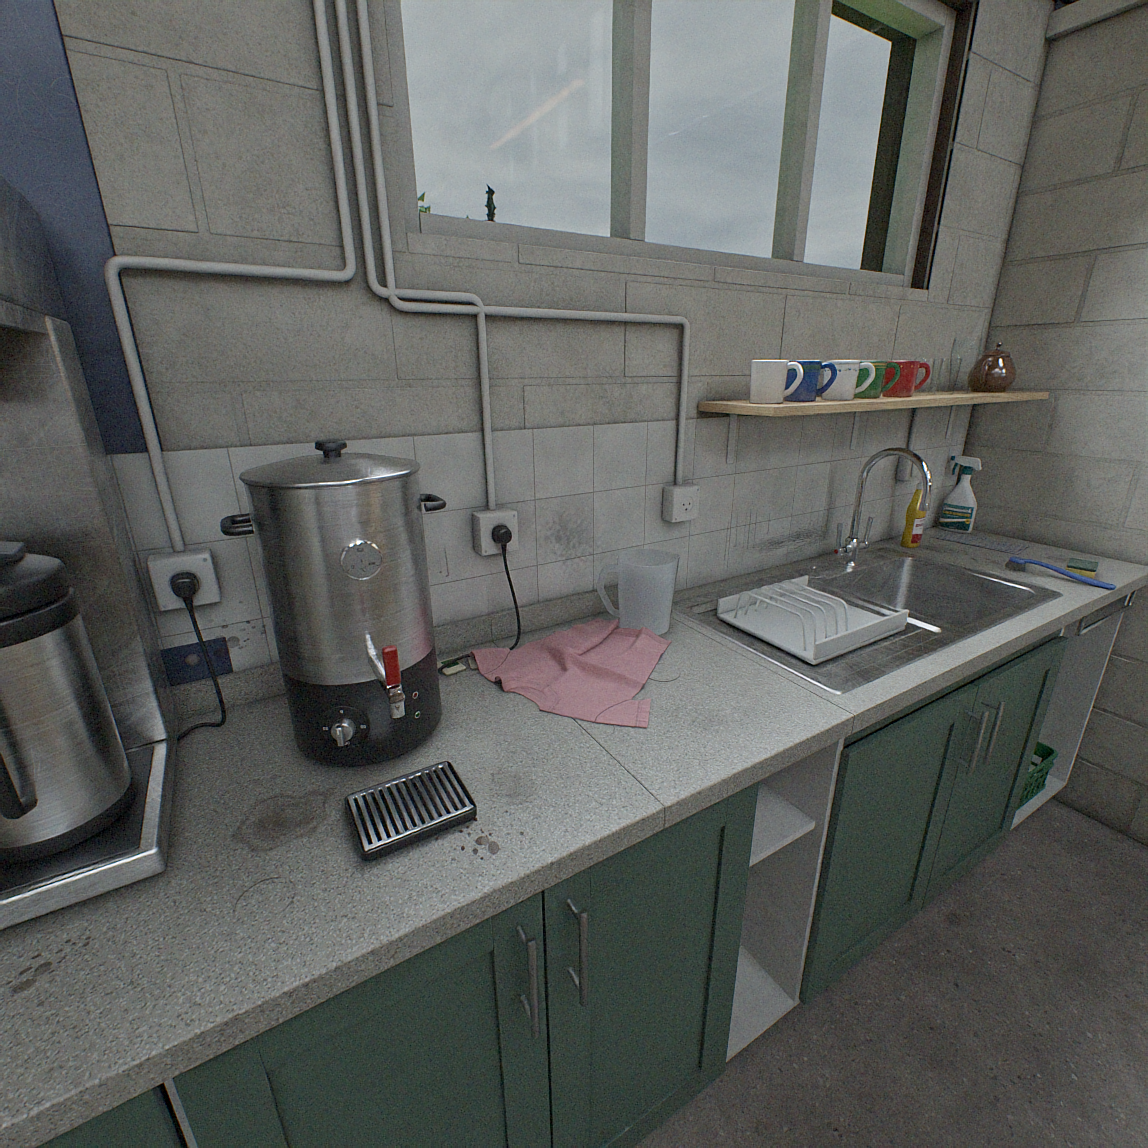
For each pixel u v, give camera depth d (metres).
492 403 1.145
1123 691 1.853
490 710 1.014
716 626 1.334
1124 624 1.821
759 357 1.480
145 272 0.823
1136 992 1.439
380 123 0.919
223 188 0.842
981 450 2.081
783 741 0.926
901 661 1.168
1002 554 1.844
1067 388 1.839
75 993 0.556
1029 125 1.795
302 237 0.907
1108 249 1.701
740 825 0.942
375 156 0.907
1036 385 1.906
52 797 0.640
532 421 1.200
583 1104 0.932
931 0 1.522
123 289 0.815
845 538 1.745
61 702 0.633
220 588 0.979
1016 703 1.484
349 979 0.594
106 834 0.684
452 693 1.068
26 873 0.631
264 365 0.929
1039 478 1.946
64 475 0.717
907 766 1.240
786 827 1.141
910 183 1.716
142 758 0.817
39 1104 0.472
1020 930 1.599
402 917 0.632
